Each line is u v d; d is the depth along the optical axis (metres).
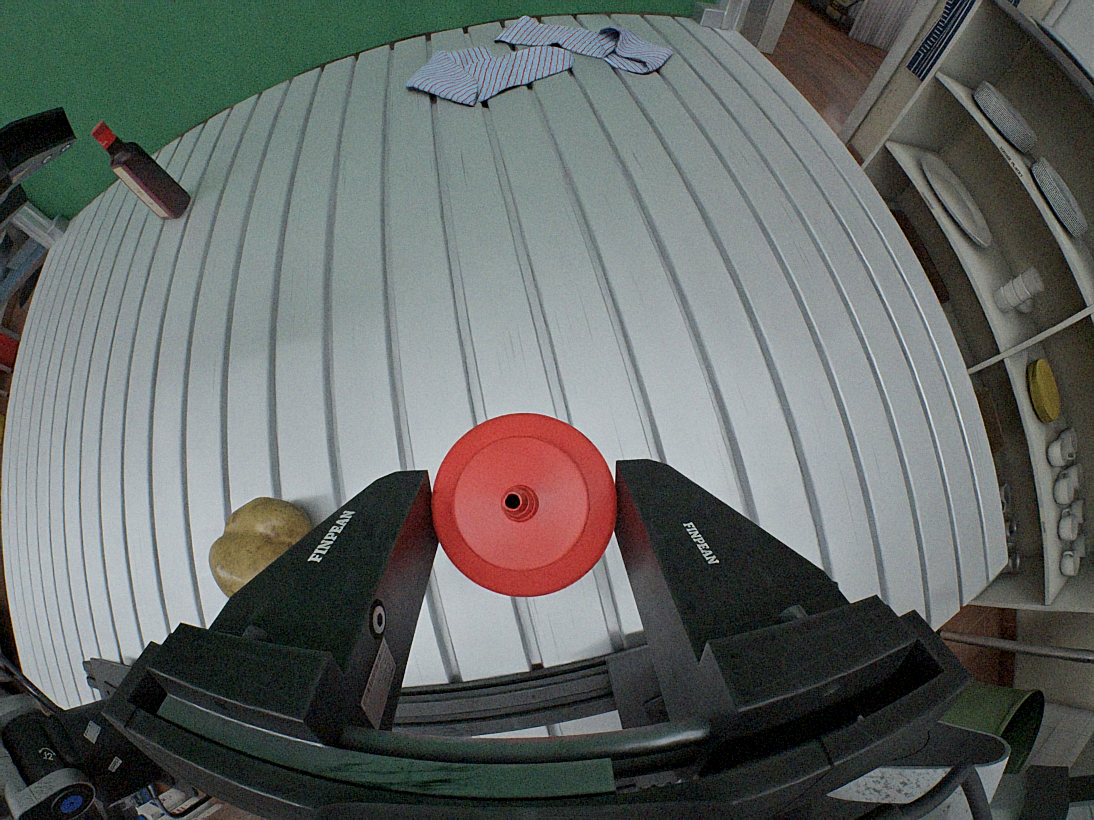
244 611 0.060
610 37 0.395
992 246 0.816
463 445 0.119
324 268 0.320
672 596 0.067
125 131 0.333
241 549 0.201
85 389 0.291
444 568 0.256
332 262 0.334
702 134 0.381
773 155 0.364
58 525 0.242
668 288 0.312
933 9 0.577
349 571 0.074
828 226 0.337
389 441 0.279
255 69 0.381
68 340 0.310
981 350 1.033
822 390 0.290
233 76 0.372
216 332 0.304
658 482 0.106
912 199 1.182
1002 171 0.690
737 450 0.279
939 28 0.592
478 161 0.351
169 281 0.326
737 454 0.280
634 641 0.242
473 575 0.109
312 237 0.329
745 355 0.297
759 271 0.318
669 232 0.327
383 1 0.367
